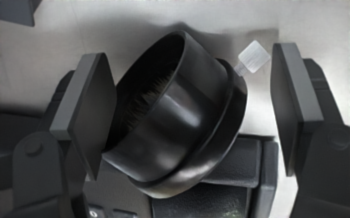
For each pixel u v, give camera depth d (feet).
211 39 0.410
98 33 0.435
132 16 0.400
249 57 0.361
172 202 0.552
